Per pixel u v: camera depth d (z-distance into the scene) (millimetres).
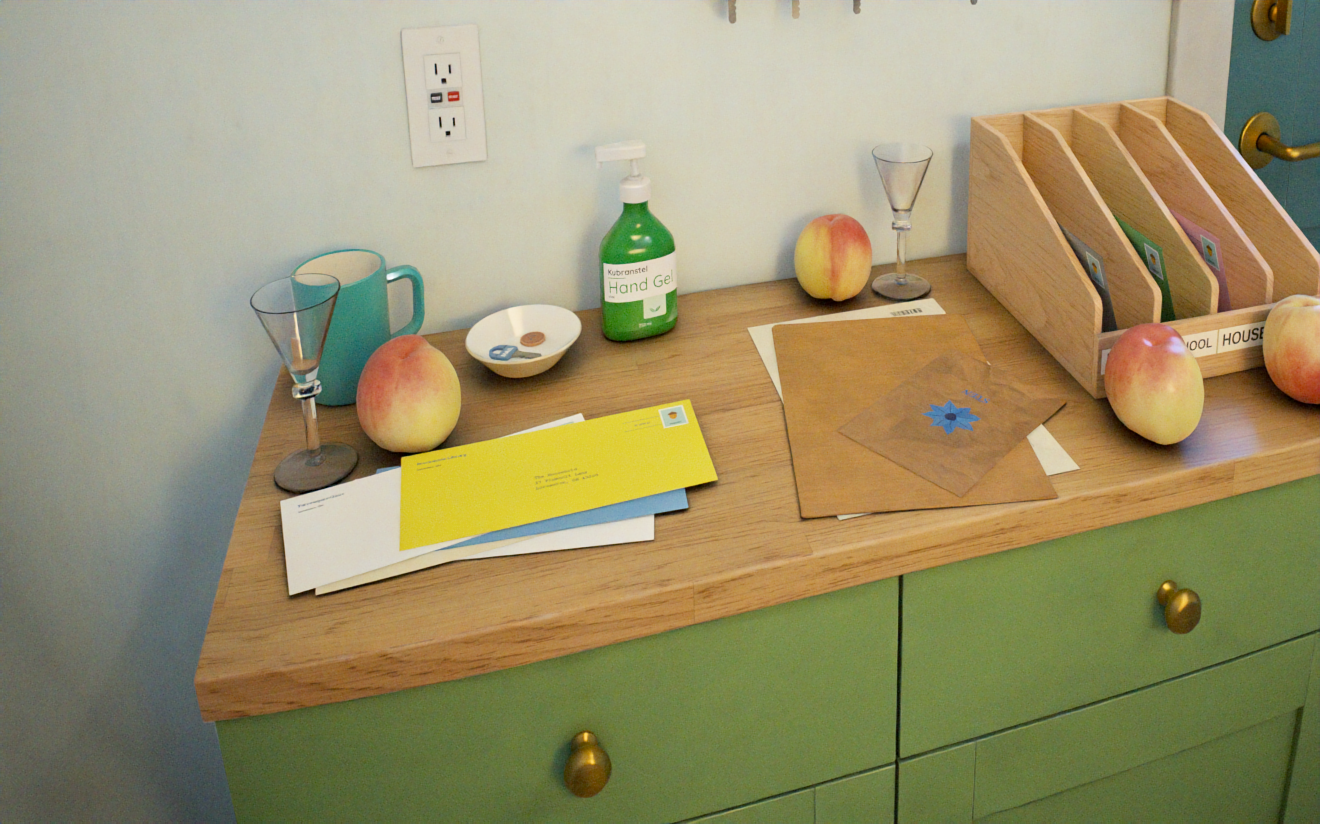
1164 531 901
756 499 836
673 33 1117
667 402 963
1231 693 969
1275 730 1011
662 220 1156
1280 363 946
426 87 1049
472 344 1016
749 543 789
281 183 1033
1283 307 967
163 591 1077
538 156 1101
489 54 1066
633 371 1013
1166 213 1053
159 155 995
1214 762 994
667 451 881
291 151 1030
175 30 978
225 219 1025
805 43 1163
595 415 946
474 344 1019
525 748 763
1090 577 887
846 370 1006
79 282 995
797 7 1119
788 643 812
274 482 859
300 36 1012
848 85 1188
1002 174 1111
